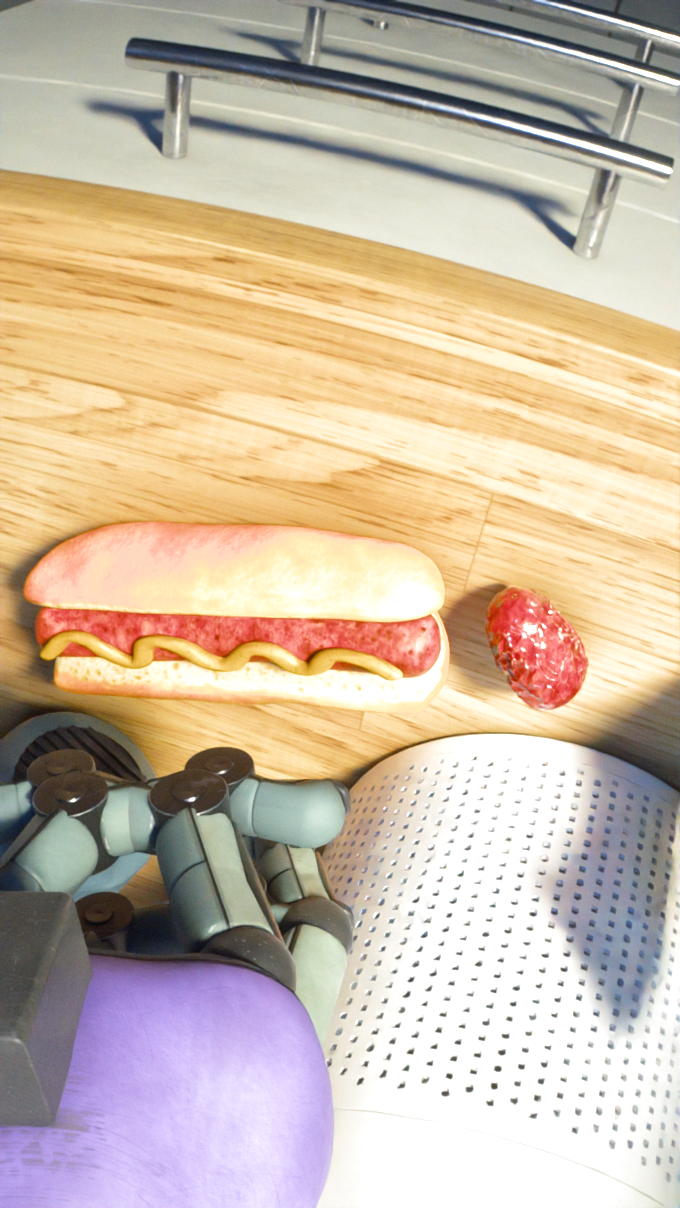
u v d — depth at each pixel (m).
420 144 0.384
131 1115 0.152
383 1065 0.302
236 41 0.466
